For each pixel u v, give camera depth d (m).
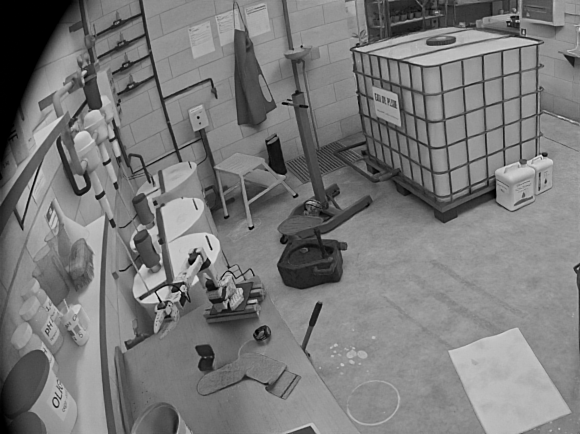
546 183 3.515
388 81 2.899
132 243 1.913
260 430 1.019
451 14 7.973
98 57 2.211
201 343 1.230
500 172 3.231
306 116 2.824
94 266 0.764
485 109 2.952
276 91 3.706
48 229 0.862
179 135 3.212
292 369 1.172
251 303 1.312
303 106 2.667
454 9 7.363
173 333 1.257
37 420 0.341
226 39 3.071
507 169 3.255
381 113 3.164
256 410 1.064
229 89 3.356
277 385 1.126
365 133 3.576
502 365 2.300
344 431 1.035
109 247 1.580
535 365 2.303
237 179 3.870
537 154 3.527
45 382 0.400
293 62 3.600
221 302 1.220
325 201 3.274
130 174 2.880
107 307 1.261
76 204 1.218
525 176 3.228
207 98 3.242
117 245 1.665
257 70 3.363
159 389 1.084
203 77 3.109
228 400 1.080
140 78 2.660
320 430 1.033
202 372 1.146
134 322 1.370
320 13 3.561
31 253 0.701
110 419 0.486
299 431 0.977
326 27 3.689
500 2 8.523
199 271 1.137
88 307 0.660
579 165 3.884
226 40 3.076
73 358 0.558
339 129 4.410
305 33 3.580
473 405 2.127
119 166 2.383
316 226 2.553
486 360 2.330
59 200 1.018
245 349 1.220
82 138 1.134
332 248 2.775
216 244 1.857
